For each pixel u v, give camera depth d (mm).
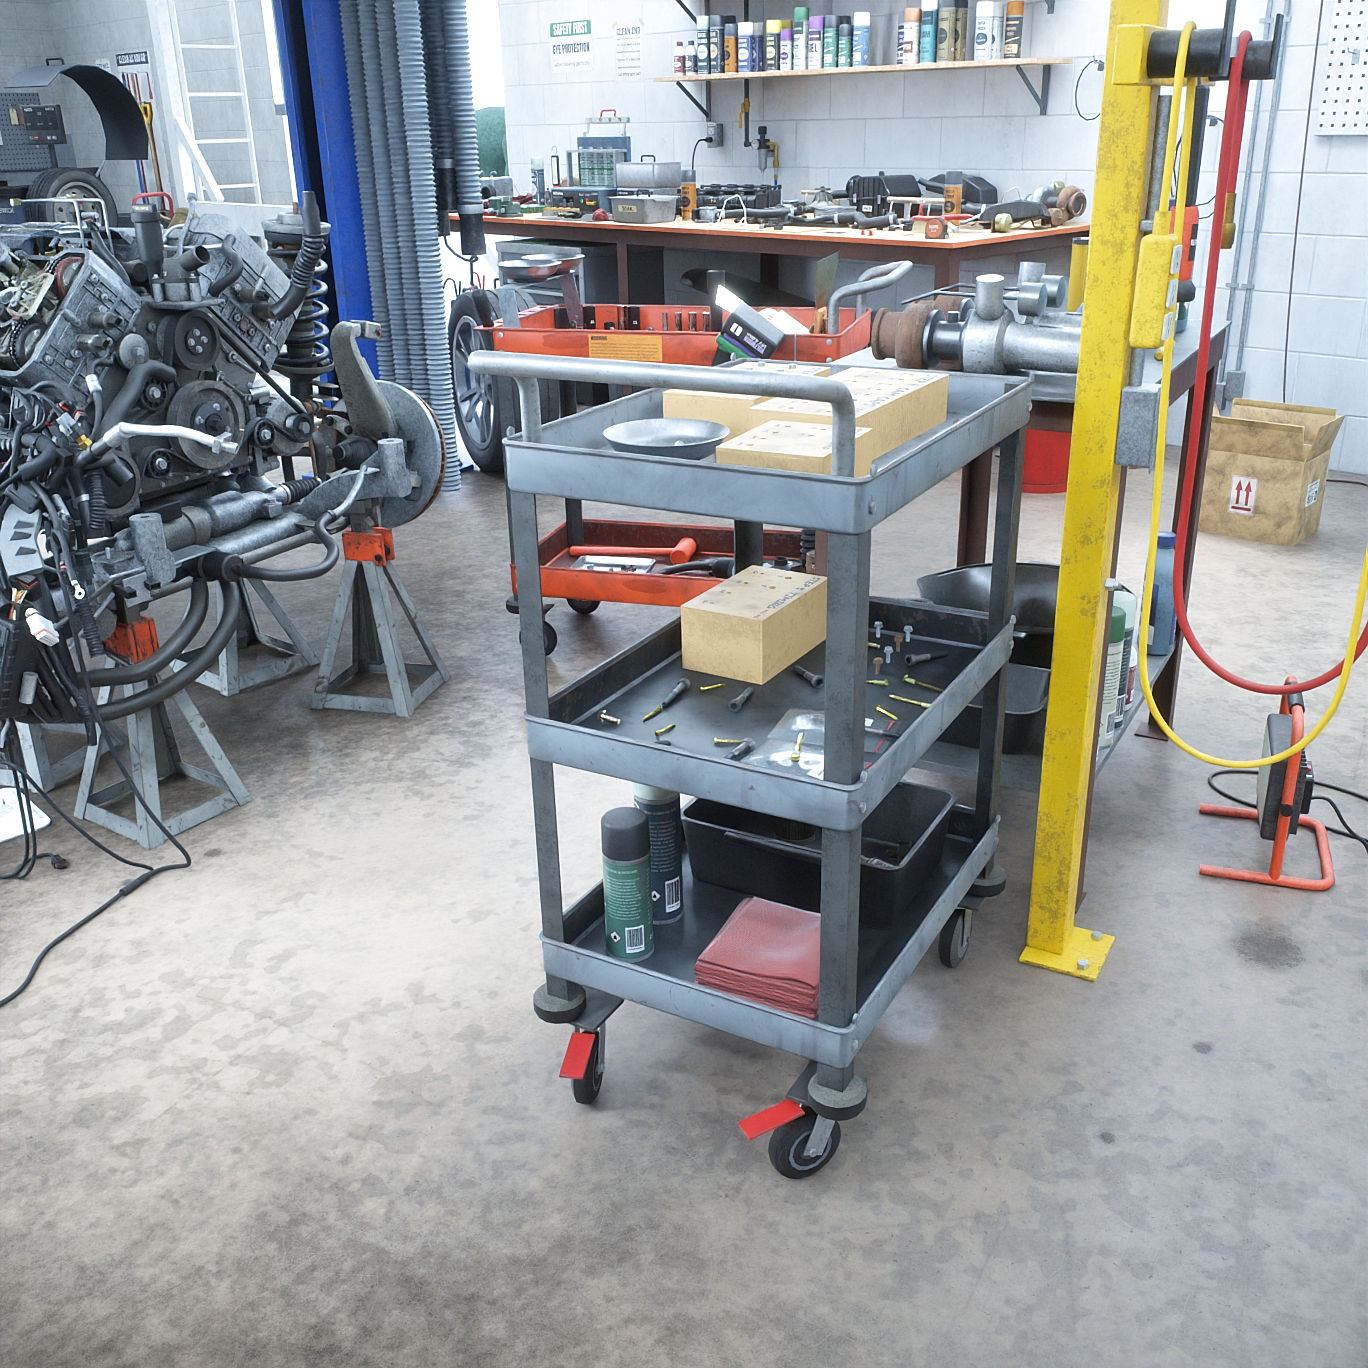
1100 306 1778
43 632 2231
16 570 2277
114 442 2255
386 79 4359
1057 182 5282
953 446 1561
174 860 2507
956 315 2059
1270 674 3208
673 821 1856
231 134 9870
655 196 5818
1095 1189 1695
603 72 7021
